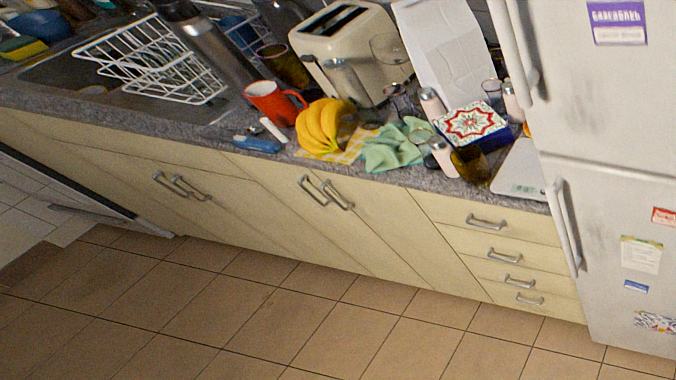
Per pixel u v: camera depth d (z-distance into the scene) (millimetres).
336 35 922
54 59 1152
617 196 736
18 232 1677
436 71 916
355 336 1621
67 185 1479
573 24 469
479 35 961
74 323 1606
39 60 1133
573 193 759
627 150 628
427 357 1583
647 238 838
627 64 498
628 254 914
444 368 1560
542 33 487
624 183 699
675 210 733
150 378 1494
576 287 1158
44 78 1141
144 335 1589
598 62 504
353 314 1677
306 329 1630
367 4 1016
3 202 1623
